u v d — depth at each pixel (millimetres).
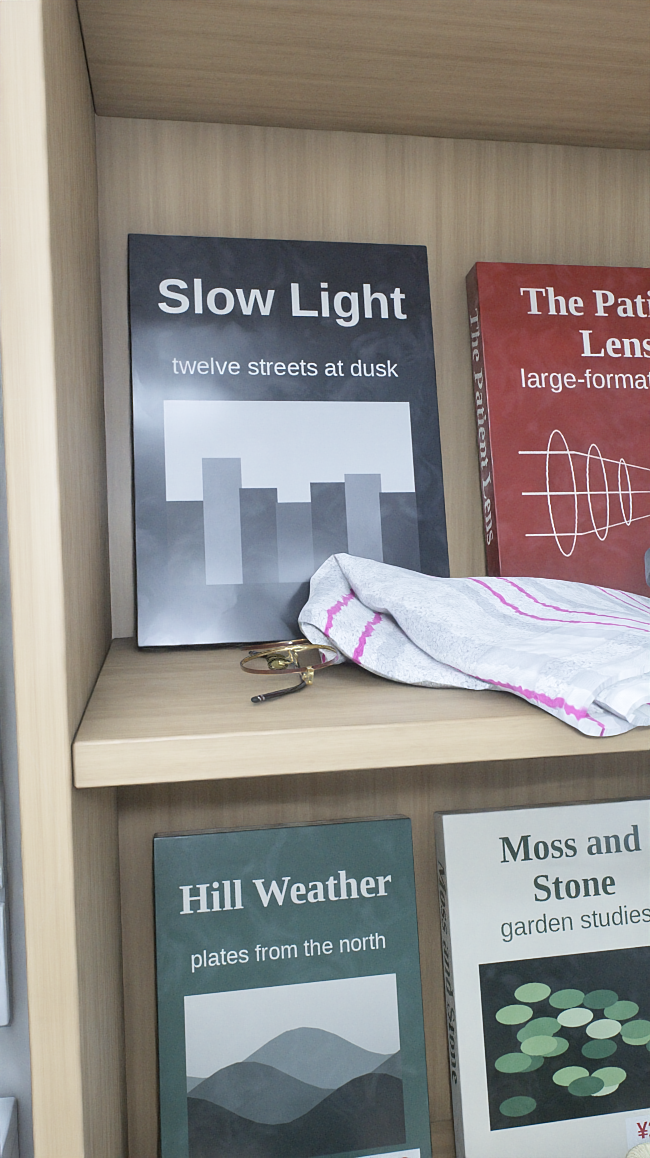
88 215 518
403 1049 632
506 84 564
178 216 617
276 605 575
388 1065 629
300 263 611
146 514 569
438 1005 697
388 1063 629
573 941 664
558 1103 645
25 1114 658
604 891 674
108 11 475
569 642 415
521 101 588
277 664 465
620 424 634
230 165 620
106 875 516
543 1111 643
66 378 371
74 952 352
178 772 357
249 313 600
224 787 653
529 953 657
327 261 615
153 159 611
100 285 610
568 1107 646
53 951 349
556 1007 655
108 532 623
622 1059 658
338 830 646
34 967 348
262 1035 617
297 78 552
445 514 605
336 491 593
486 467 623
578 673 373
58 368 342
